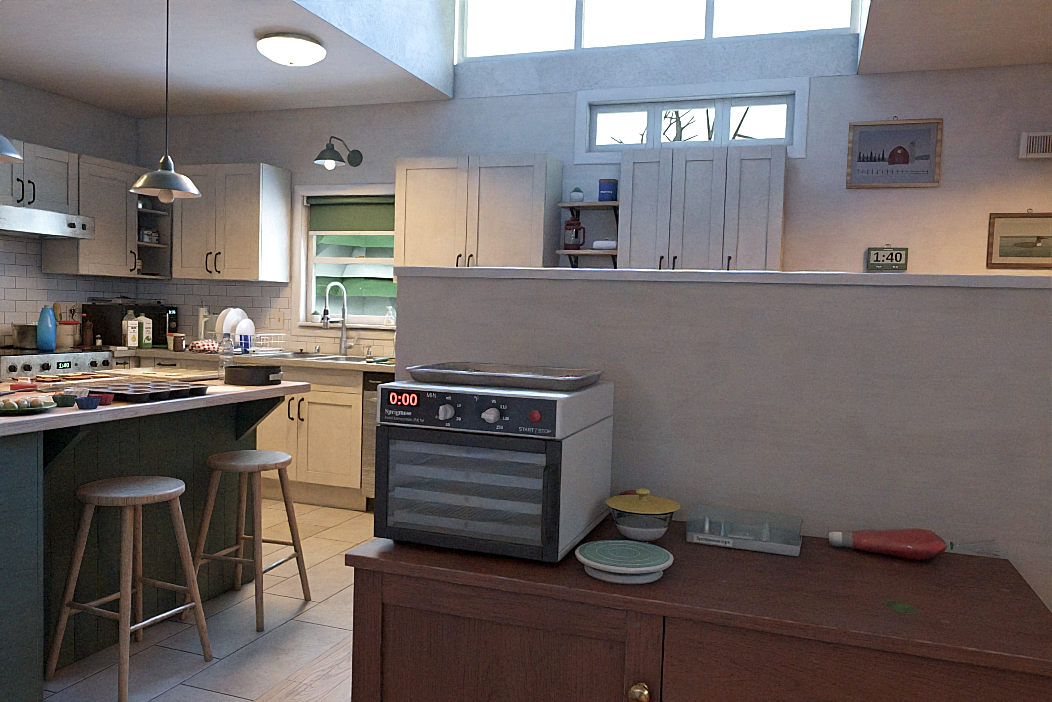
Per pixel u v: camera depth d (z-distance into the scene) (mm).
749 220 4294
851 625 1112
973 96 4214
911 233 4339
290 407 4997
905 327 1503
